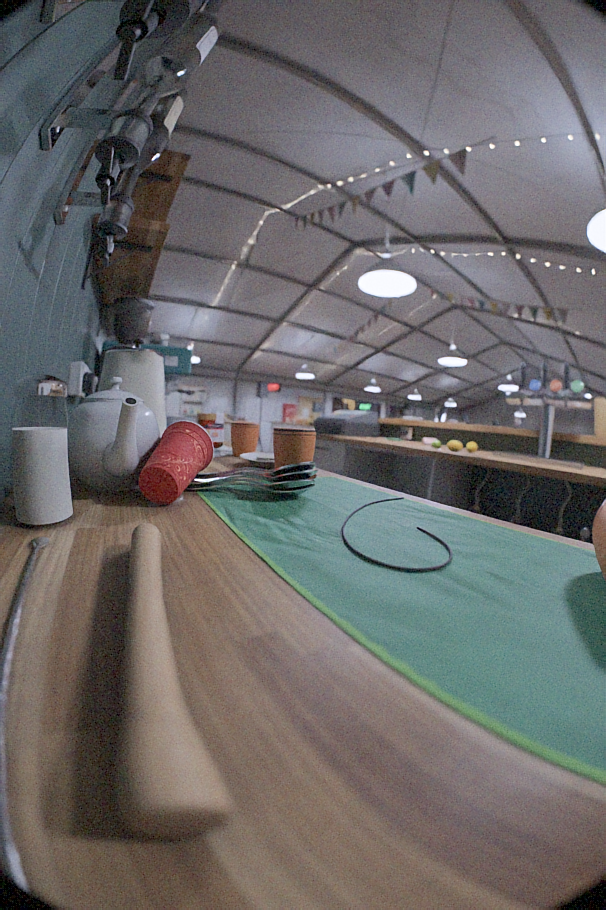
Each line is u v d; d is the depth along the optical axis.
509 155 1.026
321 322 6.108
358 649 0.124
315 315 5.826
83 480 0.321
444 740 0.068
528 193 1.298
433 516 0.341
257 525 0.285
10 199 0.127
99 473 0.315
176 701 0.066
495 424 7.197
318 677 0.105
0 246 0.146
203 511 0.312
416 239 3.027
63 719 0.055
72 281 0.465
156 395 0.510
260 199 2.995
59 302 0.407
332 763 0.063
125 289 0.906
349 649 0.124
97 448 0.303
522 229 1.823
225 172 2.304
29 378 0.185
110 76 0.151
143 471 0.298
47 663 0.076
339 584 0.185
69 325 0.525
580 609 0.127
